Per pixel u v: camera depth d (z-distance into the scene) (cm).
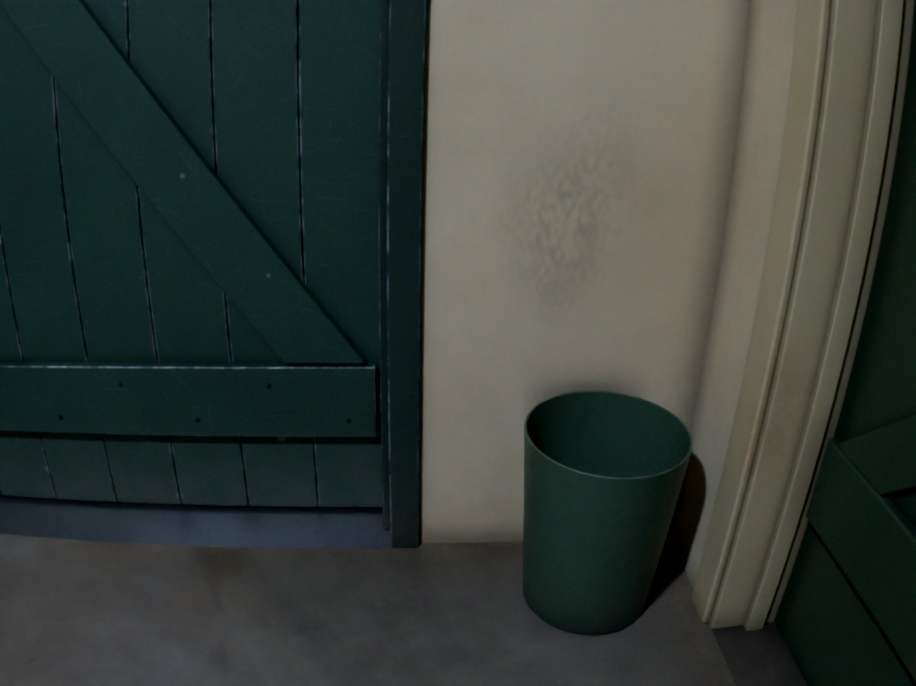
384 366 109.7
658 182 98.3
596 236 100.8
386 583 110.8
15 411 111.3
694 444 112.6
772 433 89.2
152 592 105.0
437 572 113.6
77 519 117.9
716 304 104.6
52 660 89.9
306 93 97.8
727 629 102.7
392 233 97.3
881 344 79.4
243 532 118.9
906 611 69.2
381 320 106.7
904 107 72.4
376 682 93.2
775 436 89.4
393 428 109.2
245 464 120.6
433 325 104.4
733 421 98.7
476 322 104.7
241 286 106.2
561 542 95.8
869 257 80.4
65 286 105.7
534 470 95.7
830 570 88.5
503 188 97.2
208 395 112.8
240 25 93.1
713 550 101.1
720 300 103.2
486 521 118.8
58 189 99.6
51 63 90.4
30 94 93.5
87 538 114.4
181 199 100.3
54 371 109.1
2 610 96.7
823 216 78.0
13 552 108.8
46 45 89.3
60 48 89.7
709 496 106.3
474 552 118.2
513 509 118.3
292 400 114.2
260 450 119.7
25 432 115.2
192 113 97.4
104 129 95.1
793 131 78.4
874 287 80.7
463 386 108.6
